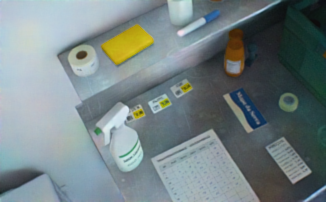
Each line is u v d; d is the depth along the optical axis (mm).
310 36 978
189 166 1028
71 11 853
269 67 1189
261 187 969
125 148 950
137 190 1010
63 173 1317
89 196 1538
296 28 1018
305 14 1063
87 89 844
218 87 1170
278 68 1182
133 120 1138
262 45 1245
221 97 1147
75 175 1367
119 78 850
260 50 1234
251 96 1135
